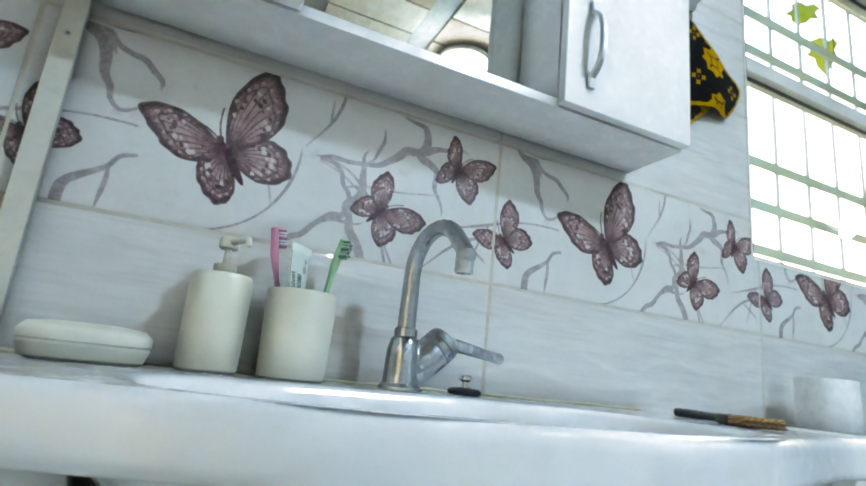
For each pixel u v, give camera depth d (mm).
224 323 607
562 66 843
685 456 338
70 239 643
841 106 1716
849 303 1307
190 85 733
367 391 605
